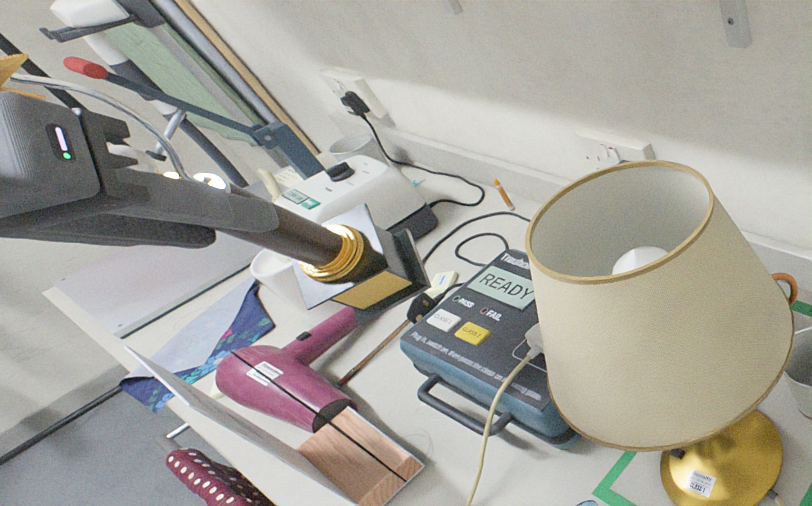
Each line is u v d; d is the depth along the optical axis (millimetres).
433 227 1065
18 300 1900
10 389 1942
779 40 593
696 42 653
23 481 1904
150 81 1171
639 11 665
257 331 917
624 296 356
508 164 1076
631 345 372
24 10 1754
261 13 1212
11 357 1923
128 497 1803
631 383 387
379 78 1136
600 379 390
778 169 725
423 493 672
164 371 562
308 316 895
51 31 1048
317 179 985
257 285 1012
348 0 991
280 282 843
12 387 1944
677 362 385
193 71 1219
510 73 887
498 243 1015
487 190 1151
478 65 919
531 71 855
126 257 1103
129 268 1074
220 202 382
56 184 267
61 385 2033
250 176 2284
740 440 636
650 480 648
